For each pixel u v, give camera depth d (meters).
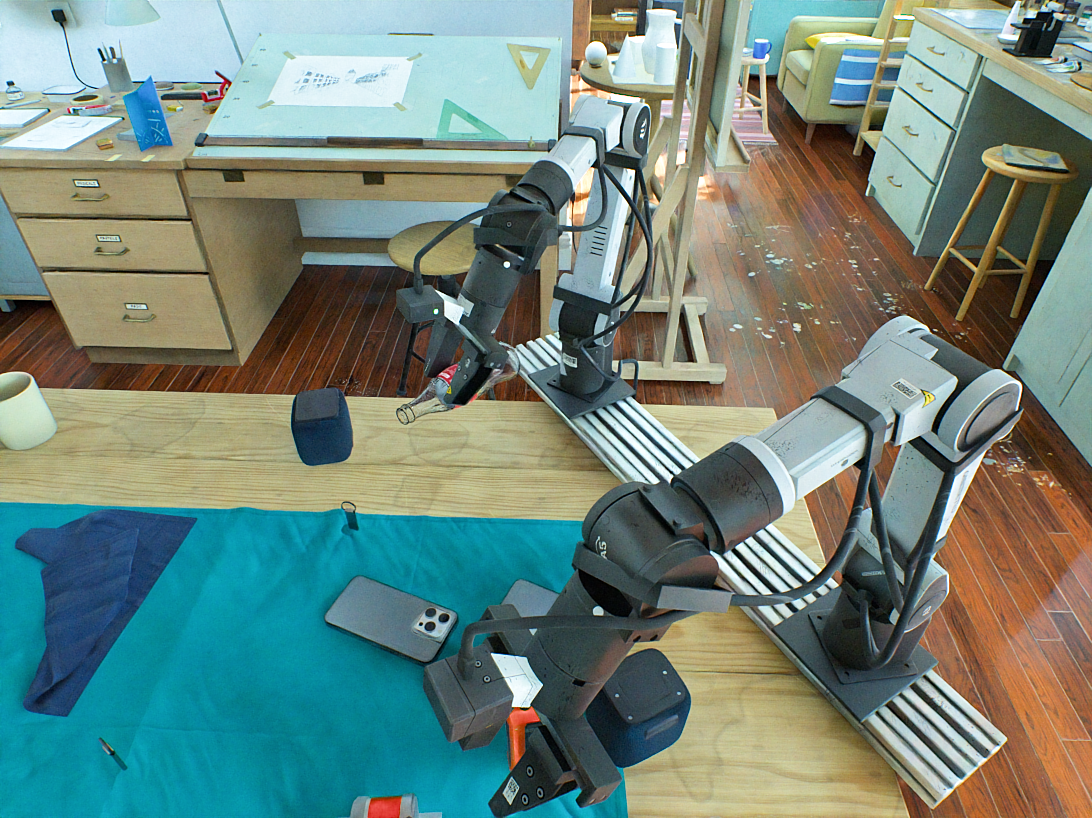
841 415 0.464
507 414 1.151
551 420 1.140
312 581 0.884
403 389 2.377
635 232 3.332
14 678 0.780
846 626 0.739
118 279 2.253
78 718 0.746
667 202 2.047
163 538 0.938
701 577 0.424
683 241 2.114
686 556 0.406
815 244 3.298
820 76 4.081
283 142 2.032
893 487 0.631
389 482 1.028
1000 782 1.421
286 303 2.833
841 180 3.919
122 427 1.114
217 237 2.253
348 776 0.706
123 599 0.852
